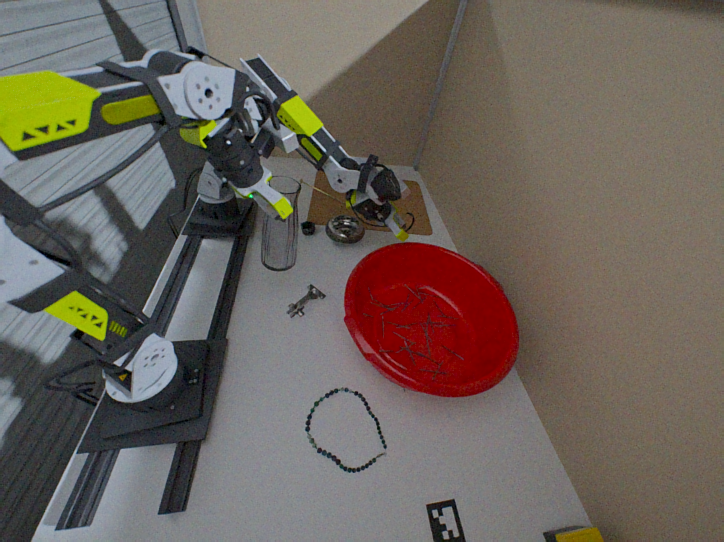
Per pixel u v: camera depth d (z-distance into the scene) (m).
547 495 0.502
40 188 0.734
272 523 0.426
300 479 0.467
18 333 0.693
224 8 0.822
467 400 0.598
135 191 1.101
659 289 0.388
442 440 0.538
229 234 0.782
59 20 0.766
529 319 0.622
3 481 0.670
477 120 0.819
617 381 0.442
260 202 0.434
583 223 0.497
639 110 0.411
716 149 0.333
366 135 1.167
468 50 0.866
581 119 0.501
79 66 0.833
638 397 0.413
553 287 0.560
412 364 0.632
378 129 1.154
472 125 0.845
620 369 0.437
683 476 0.363
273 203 0.414
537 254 0.600
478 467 0.516
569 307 0.525
